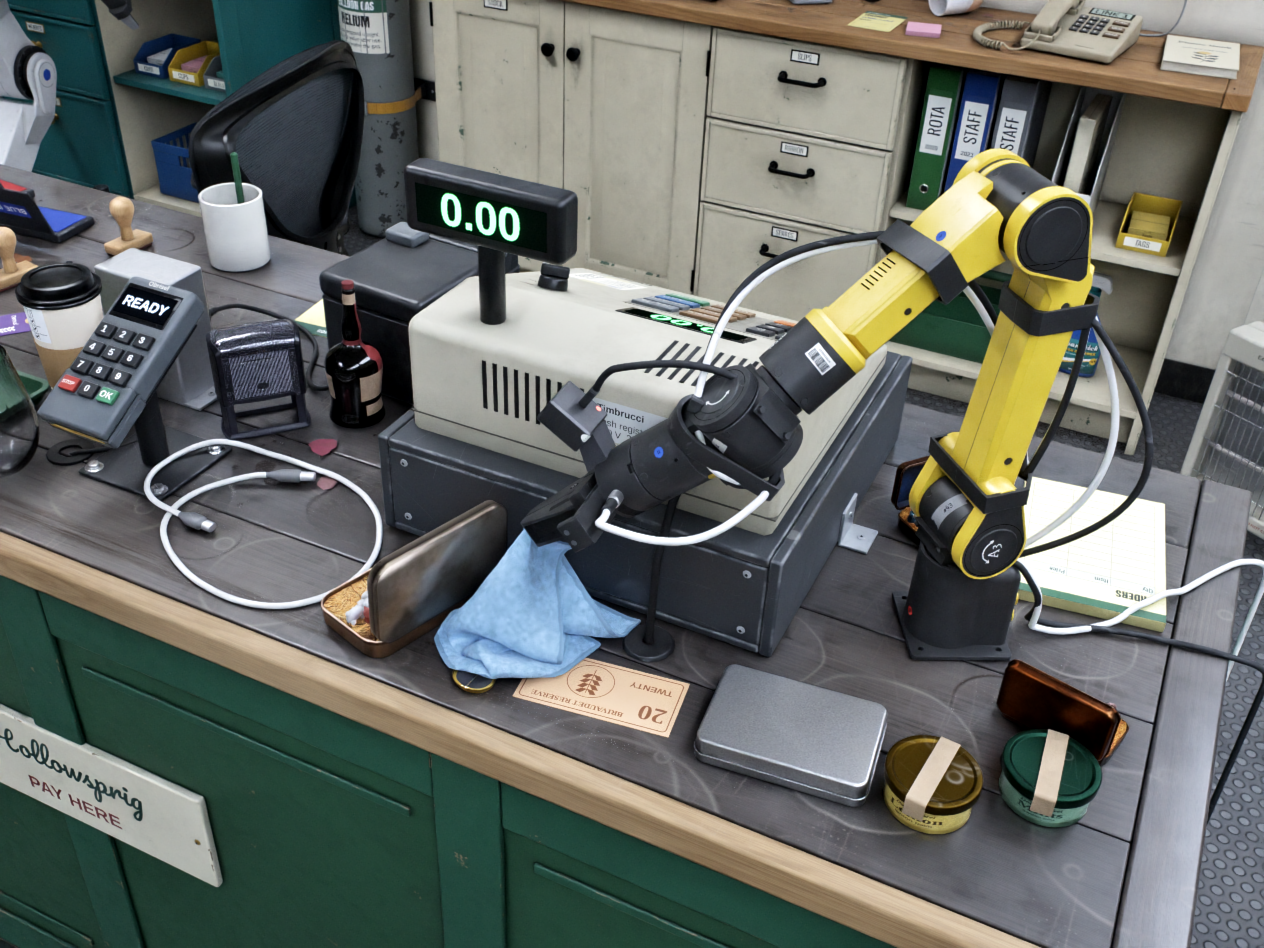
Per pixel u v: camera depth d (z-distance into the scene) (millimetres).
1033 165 3203
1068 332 976
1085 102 3034
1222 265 3139
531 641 1087
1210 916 2015
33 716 1399
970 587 1096
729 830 966
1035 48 2771
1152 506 1316
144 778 1351
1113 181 3137
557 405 989
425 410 1198
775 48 2975
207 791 1325
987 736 1056
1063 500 1320
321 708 1142
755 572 1076
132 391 1223
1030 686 1024
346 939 1352
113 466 1326
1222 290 3169
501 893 1161
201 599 1165
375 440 1392
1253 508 2769
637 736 1042
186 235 1812
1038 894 928
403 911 1270
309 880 1324
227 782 1297
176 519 1263
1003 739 1054
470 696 1073
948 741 1001
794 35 2914
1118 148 3093
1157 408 3301
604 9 3117
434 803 1136
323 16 3812
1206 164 3024
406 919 1275
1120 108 2931
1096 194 3012
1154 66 2714
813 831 968
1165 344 2937
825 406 1130
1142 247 2910
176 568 1200
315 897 1336
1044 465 1396
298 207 2328
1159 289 3219
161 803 1361
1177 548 1279
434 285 1397
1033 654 1141
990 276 3213
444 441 1195
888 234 937
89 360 1242
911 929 912
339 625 1120
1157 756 1044
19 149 3473
